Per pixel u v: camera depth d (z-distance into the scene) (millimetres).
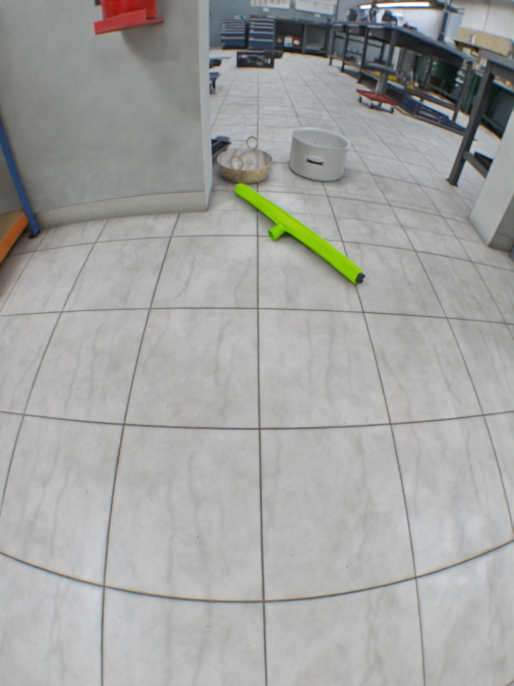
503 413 652
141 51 579
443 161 1729
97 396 606
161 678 333
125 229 948
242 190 1042
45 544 420
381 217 1100
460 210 1279
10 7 327
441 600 422
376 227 1051
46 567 397
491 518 505
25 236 938
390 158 1540
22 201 806
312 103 2178
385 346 741
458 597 421
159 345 692
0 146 658
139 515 486
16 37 411
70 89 607
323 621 411
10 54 442
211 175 1081
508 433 620
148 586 420
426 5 2085
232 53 5292
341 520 512
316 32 5981
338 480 554
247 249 908
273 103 2057
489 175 1030
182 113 746
